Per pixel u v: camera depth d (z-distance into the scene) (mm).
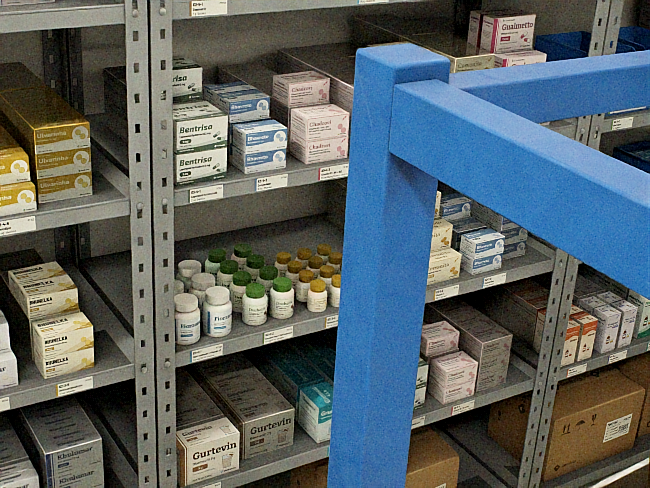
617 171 448
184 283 1988
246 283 1989
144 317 1788
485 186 502
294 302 2060
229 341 1912
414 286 624
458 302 2498
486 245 2203
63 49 1960
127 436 2152
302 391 2182
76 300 1810
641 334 2649
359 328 632
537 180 469
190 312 1868
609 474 2937
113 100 1939
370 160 588
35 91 1767
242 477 2067
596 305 2575
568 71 636
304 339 2378
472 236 2216
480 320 2422
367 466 666
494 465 2752
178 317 1862
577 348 2520
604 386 2770
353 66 2002
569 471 2736
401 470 685
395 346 636
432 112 529
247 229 2367
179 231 2302
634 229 423
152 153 1671
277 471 2113
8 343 1728
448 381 2305
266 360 2309
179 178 1736
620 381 2798
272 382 2303
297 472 2483
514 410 2748
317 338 2385
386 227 593
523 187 478
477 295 2740
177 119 1702
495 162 493
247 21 2185
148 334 1805
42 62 1986
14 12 1468
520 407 2724
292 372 2246
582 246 452
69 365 1773
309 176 1860
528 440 2524
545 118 634
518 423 2741
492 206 500
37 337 1750
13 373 1724
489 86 599
